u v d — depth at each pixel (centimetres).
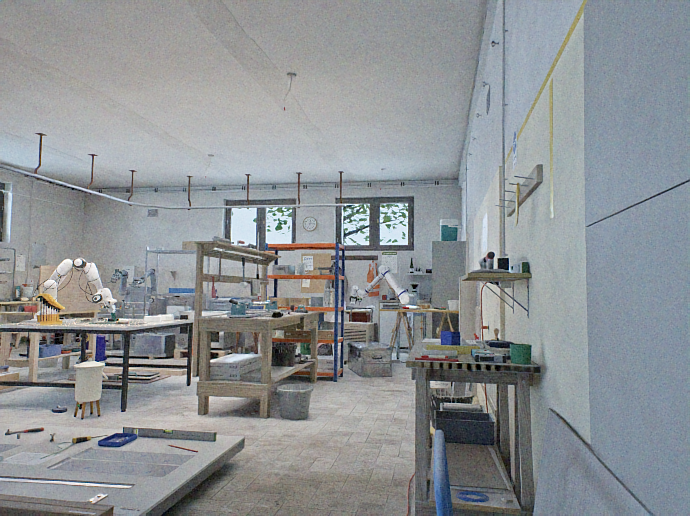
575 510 135.8
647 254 97.0
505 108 317.9
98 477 245.6
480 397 473.9
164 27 437.5
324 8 403.7
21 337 974.0
